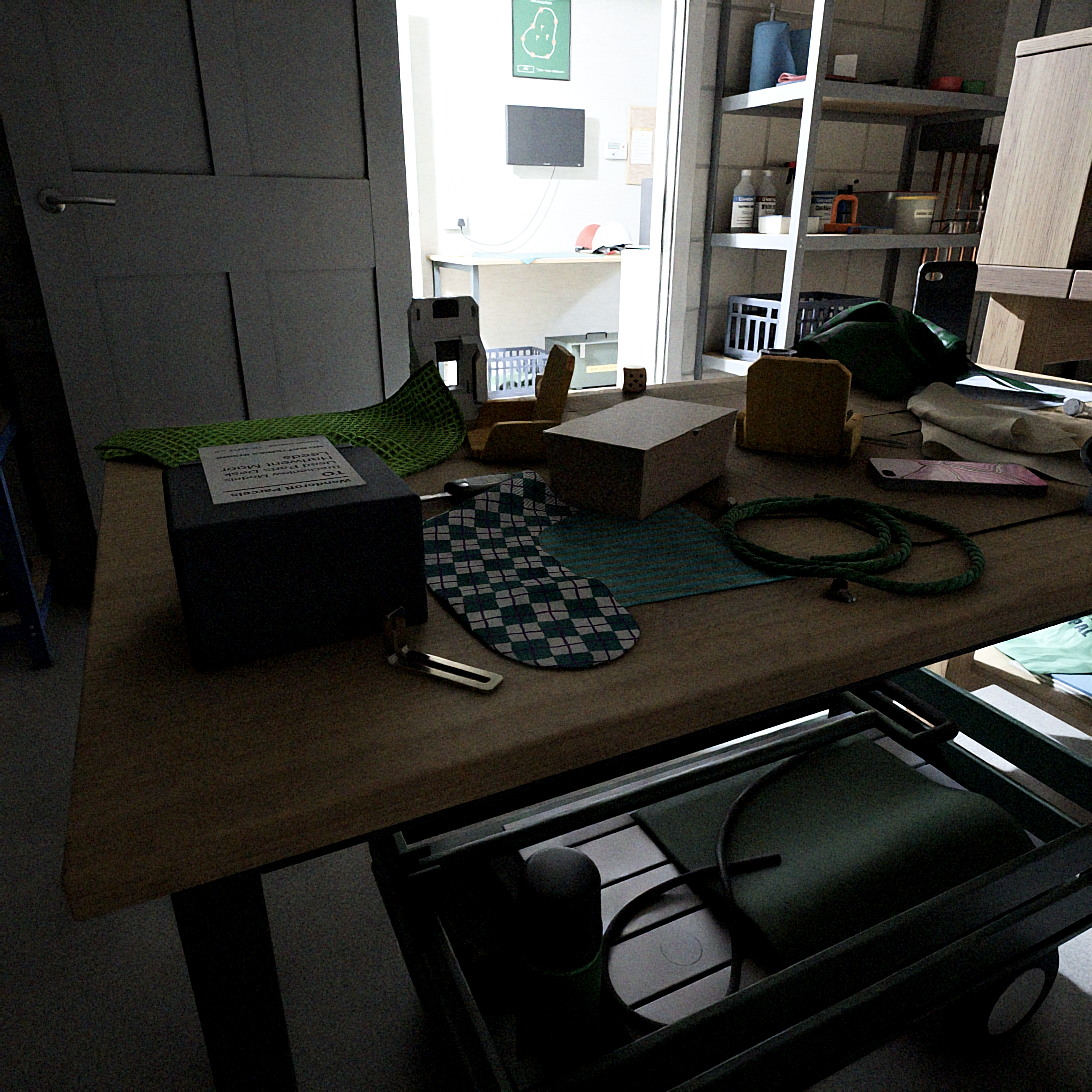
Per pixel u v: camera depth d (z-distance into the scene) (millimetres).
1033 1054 993
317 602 402
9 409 1996
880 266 3087
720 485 653
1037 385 1058
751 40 2536
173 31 1782
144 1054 991
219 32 1820
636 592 470
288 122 1968
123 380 1949
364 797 310
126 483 666
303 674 388
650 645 414
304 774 318
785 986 683
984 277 1234
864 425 844
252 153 1946
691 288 2756
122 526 573
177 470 445
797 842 971
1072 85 1079
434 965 742
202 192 1903
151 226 1868
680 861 950
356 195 2101
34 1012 1043
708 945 849
